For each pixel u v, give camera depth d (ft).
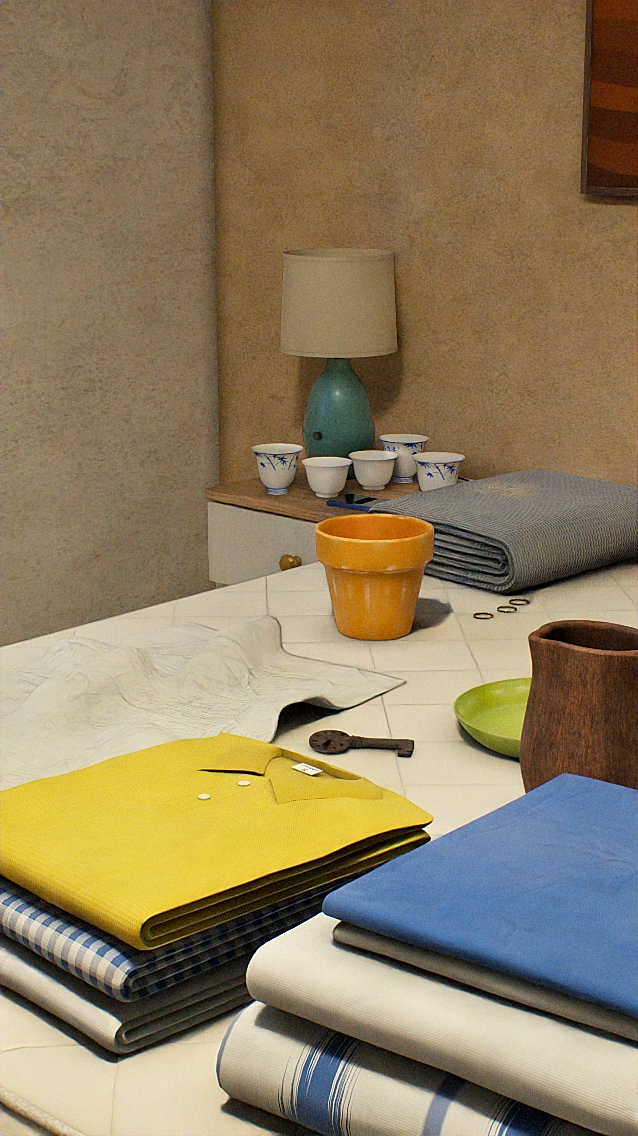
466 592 7.700
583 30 9.600
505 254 10.215
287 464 10.111
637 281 9.660
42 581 11.154
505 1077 3.273
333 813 4.382
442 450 10.793
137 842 4.214
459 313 10.515
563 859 3.790
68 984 4.047
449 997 3.432
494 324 10.358
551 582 7.858
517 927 3.475
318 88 10.928
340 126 10.866
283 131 11.186
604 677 4.900
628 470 9.921
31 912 4.138
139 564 11.740
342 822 4.333
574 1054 3.220
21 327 10.709
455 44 10.181
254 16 11.173
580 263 9.885
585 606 7.480
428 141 10.437
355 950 3.621
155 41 11.110
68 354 11.009
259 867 4.090
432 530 6.969
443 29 10.218
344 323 10.177
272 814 4.381
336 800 4.470
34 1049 3.974
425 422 10.842
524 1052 3.262
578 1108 3.181
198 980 4.069
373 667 6.674
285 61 11.068
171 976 3.998
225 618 7.318
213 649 6.425
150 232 11.338
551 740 4.980
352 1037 3.584
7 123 10.392
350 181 10.892
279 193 11.305
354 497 9.981
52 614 11.259
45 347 10.868
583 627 5.194
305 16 10.893
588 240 9.822
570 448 10.158
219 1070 3.694
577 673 4.918
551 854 3.815
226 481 12.116
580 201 9.811
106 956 3.921
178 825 4.311
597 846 3.854
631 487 8.479
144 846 4.193
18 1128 3.821
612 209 9.683
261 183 11.393
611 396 9.908
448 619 7.296
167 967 3.989
